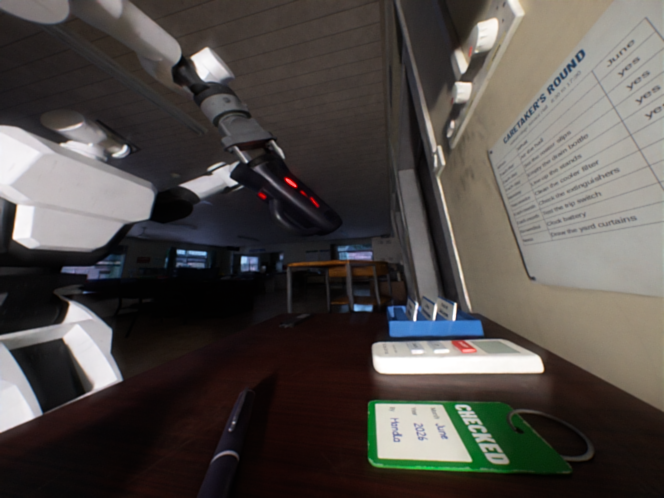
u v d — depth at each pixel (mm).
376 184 3530
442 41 442
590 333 198
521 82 238
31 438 133
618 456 104
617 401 144
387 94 1585
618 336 173
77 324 373
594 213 175
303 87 1603
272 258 15305
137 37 306
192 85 387
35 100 1617
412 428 126
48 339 350
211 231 6799
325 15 1155
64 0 225
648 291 146
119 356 1727
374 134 2204
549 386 164
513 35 238
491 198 339
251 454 114
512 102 257
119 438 130
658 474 95
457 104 361
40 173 321
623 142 148
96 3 254
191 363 236
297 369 211
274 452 115
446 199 575
